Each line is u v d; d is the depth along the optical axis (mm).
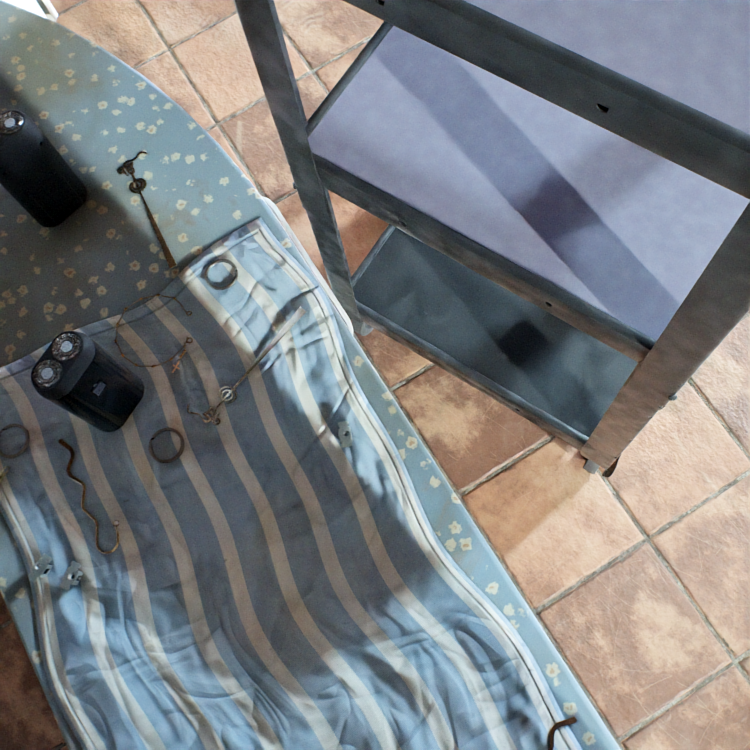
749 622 1478
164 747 671
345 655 681
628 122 637
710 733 1428
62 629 706
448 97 1079
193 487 736
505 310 1490
